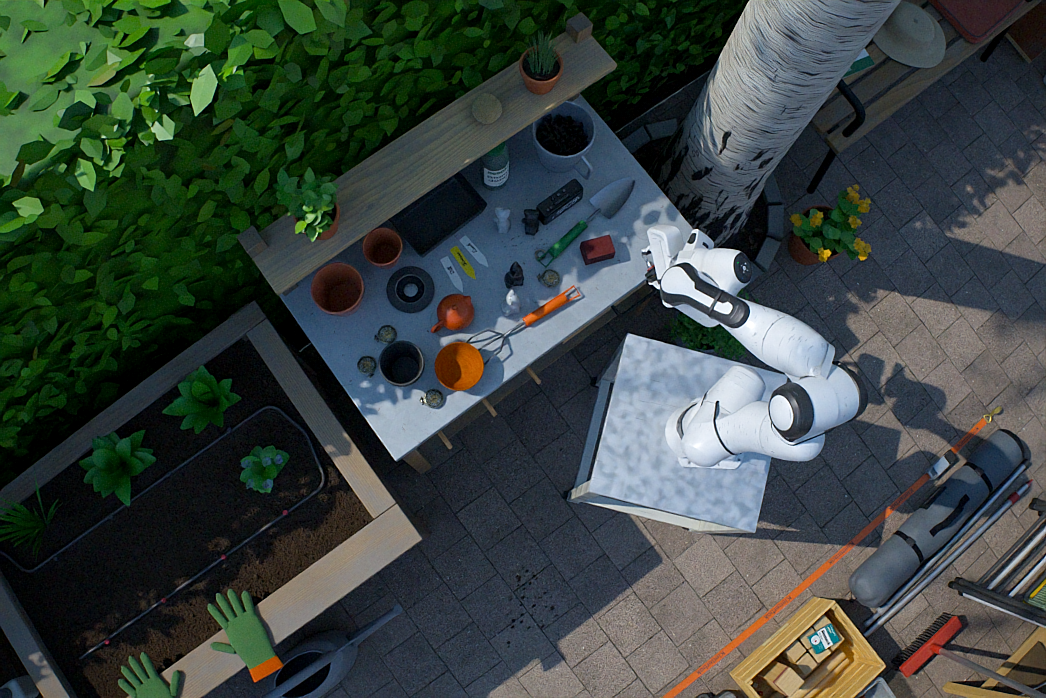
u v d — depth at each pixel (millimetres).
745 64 1877
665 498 2283
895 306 3171
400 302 2228
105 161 1492
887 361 3126
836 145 2813
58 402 2233
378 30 1811
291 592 2134
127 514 2219
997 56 3421
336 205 1860
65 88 1497
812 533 2993
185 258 2132
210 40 1462
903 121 3331
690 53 3141
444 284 2253
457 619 2901
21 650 2072
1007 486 3017
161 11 1524
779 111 1957
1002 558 2876
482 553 2948
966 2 2911
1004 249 3236
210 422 2277
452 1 1917
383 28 1786
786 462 3041
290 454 2267
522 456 3019
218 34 1459
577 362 3091
